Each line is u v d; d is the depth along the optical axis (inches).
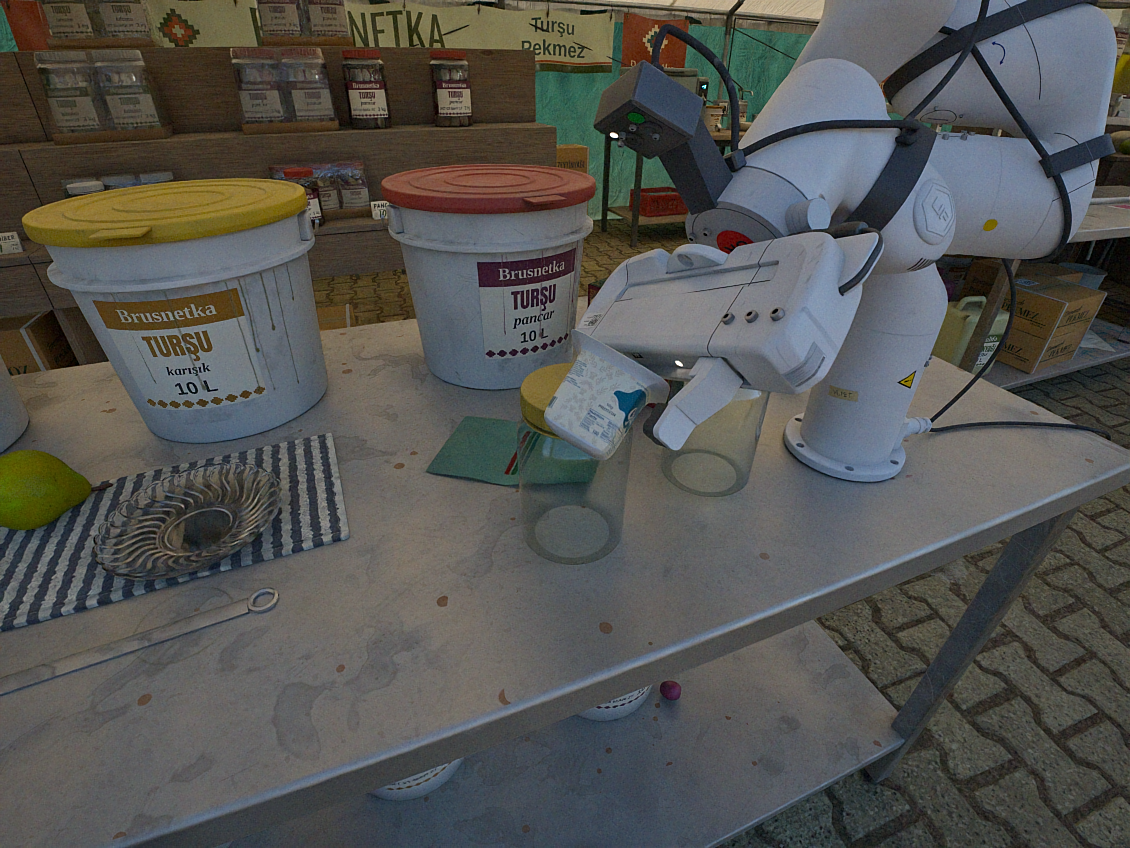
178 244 18.66
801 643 43.26
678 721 37.87
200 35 129.20
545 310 25.93
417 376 28.75
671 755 35.90
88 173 61.23
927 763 41.96
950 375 29.83
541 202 21.56
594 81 172.91
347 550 18.24
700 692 39.71
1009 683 47.83
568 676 14.53
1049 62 15.41
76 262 18.51
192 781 12.05
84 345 64.43
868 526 19.55
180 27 126.94
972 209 16.37
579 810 33.05
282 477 21.20
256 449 22.74
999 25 15.32
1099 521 65.94
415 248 24.41
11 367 62.60
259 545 18.12
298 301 23.46
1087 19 15.04
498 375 27.06
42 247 59.16
